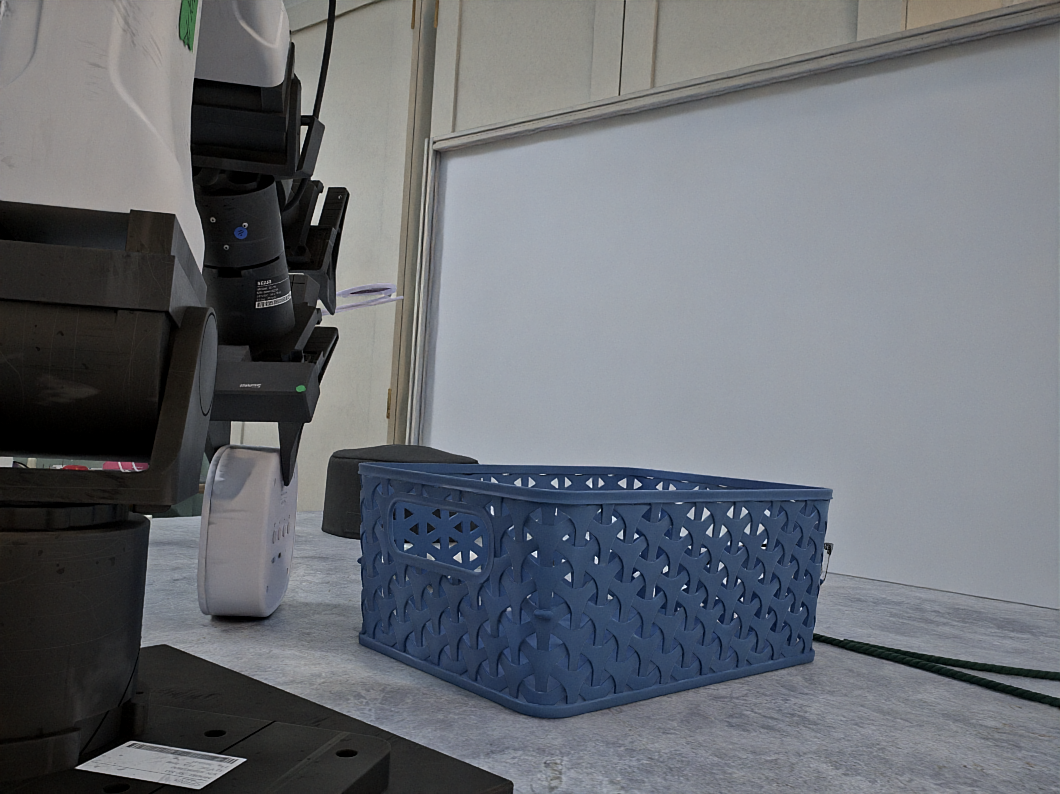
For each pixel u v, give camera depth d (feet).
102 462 9.766
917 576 3.162
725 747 1.437
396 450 3.616
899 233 3.278
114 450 0.864
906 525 3.195
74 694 0.771
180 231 0.884
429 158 4.802
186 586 2.427
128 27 0.906
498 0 5.753
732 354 3.667
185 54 1.009
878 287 3.312
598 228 4.141
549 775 1.280
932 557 3.135
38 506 0.785
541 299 4.330
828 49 3.428
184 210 0.898
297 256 2.758
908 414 3.215
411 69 6.115
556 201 4.311
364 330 6.280
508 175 4.520
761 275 3.609
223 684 1.107
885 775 1.365
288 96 1.805
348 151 6.522
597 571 1.559
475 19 5.874
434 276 4.814
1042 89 3.019
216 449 2.106
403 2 6.198
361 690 1.614
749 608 1.852
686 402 3.787
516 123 4.423
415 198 6.157
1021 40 3.070
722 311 3.709
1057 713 1.753
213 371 0.966
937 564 3.123
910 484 3.196
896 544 3.213
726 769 1.345
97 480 0.789
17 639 0.743
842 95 3.449
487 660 1.781
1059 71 2.992
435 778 0.858
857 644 2.136
